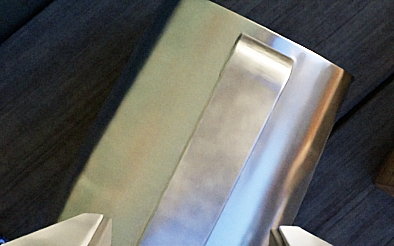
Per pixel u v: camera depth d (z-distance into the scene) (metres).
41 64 0.260
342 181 0.263
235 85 0.144
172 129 0.182
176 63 0.187
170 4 0.200
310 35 0.265
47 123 0.260
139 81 0.193
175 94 0.184
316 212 0.263
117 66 0.261
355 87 0.265
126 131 0.188
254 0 0.264
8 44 0.260
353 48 0.265
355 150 0.264
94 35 0.261
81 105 0.260
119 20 0.262
